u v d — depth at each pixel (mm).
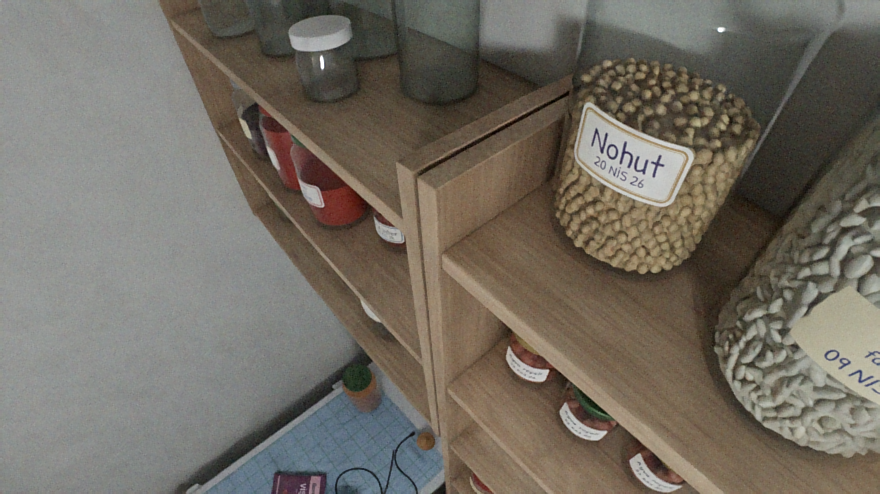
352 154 374
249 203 1007
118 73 668
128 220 826
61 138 661
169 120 777
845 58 240
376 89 452
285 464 1392
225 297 1144
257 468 1377
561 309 268
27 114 613
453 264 294
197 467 1487
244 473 1364
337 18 410
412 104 429
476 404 467
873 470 196
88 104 661
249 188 983
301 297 1376
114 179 761
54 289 787
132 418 1127
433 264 312
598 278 284
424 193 264
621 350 248
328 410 1531
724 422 215
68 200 720
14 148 626
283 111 426
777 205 323
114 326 933
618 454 425
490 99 436
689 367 239
